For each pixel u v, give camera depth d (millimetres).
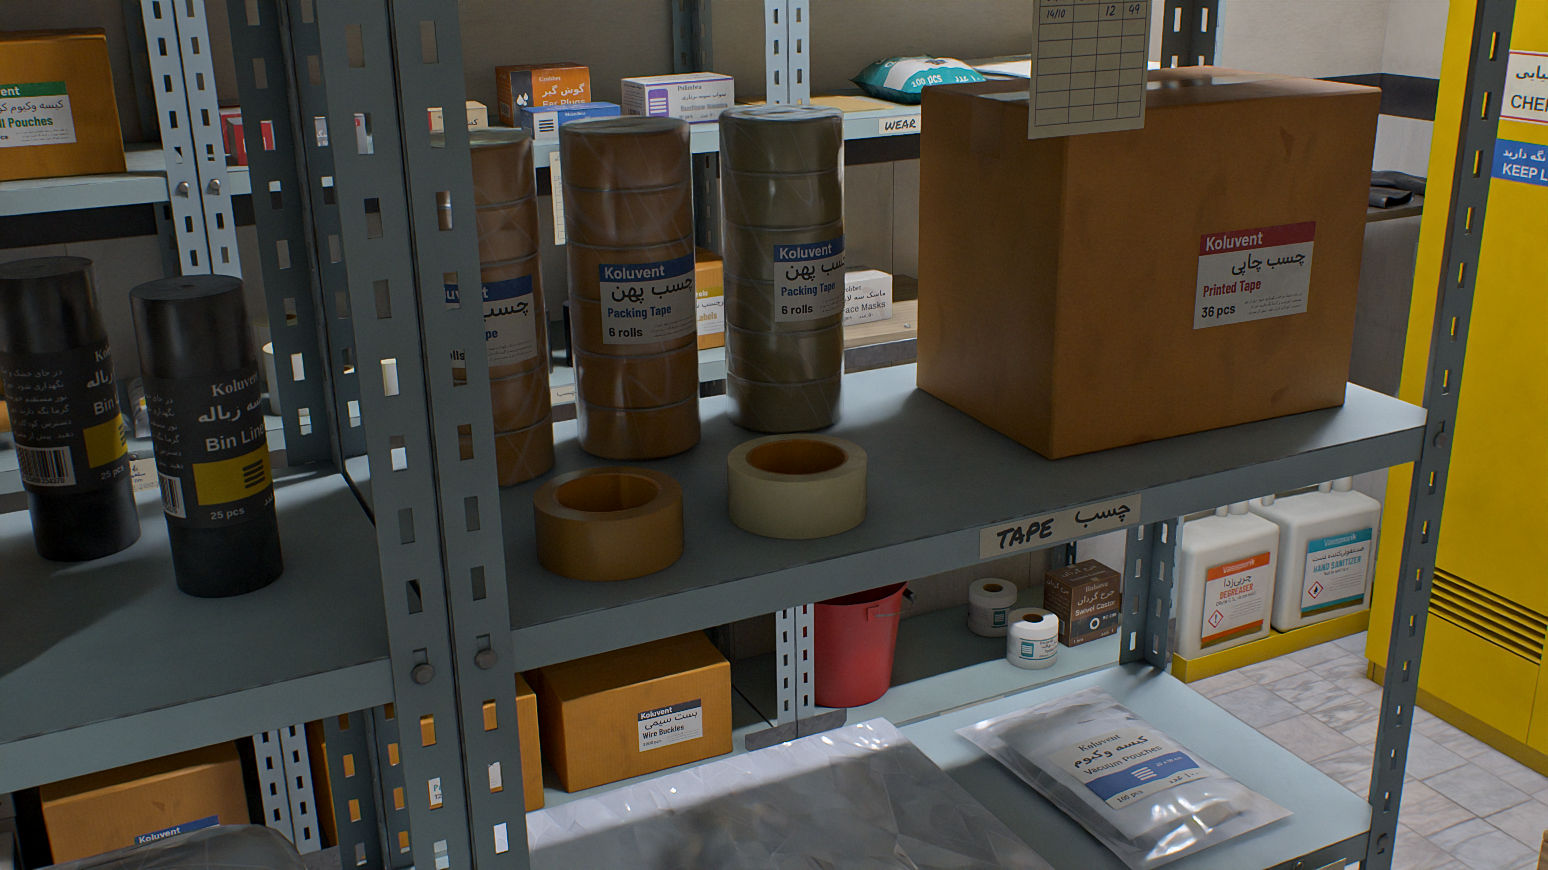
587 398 1314
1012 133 1278
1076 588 3305
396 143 885
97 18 2407
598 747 2823
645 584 1079
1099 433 1316
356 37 2594
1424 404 1424
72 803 2365
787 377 1360
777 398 1367
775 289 1331
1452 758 3118
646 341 1280
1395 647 1456
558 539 1084
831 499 1146
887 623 3071
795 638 2876
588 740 2809
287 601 1061
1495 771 3069
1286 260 1346
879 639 3071
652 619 1065
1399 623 1446
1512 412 2952
